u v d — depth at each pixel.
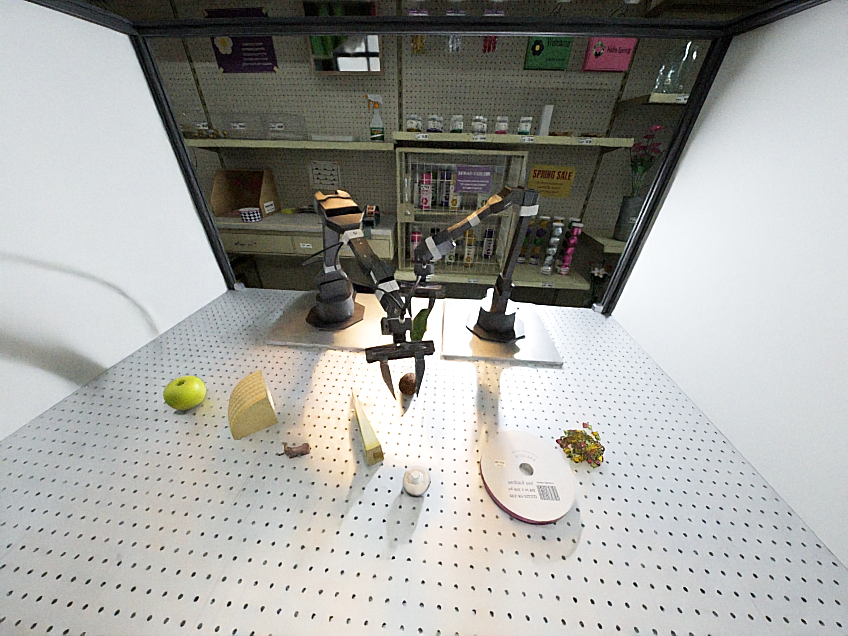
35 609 0.370
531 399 0.716
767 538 0.462
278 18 0.717
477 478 0.542
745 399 0.594
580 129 1.577
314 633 0.362
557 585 0.409
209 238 1.076
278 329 0.933
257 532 0.457
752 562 0.434
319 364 0.811
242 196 1.889
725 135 0.673
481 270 1.741
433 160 1.722
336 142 1.488
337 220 0.673
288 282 2.285
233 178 1.828
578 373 0.804
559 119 1.560
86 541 0.437
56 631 0.354
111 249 0.759
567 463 0.572
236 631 0.369
